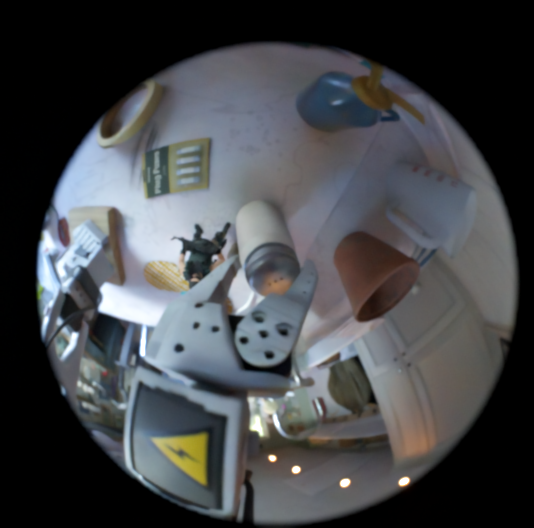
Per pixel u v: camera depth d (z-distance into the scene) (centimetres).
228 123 8.4
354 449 105.6
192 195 13.2
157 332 5.1
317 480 54.2
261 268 8.9
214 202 14.6
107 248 11.0
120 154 5.1
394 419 60.5
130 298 20.1
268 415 204.0
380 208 18.7
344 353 154.2
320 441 136.2
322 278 27.6
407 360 75.8
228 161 11.7
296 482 57.9
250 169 12.9
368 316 21.2
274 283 10.0
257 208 13.3
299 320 5.3
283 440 226.9
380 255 15.1
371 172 14.3
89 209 6.0
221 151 10.7
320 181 15.1
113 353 108.7
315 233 20.4
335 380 194.4
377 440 77.0
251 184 14.2
